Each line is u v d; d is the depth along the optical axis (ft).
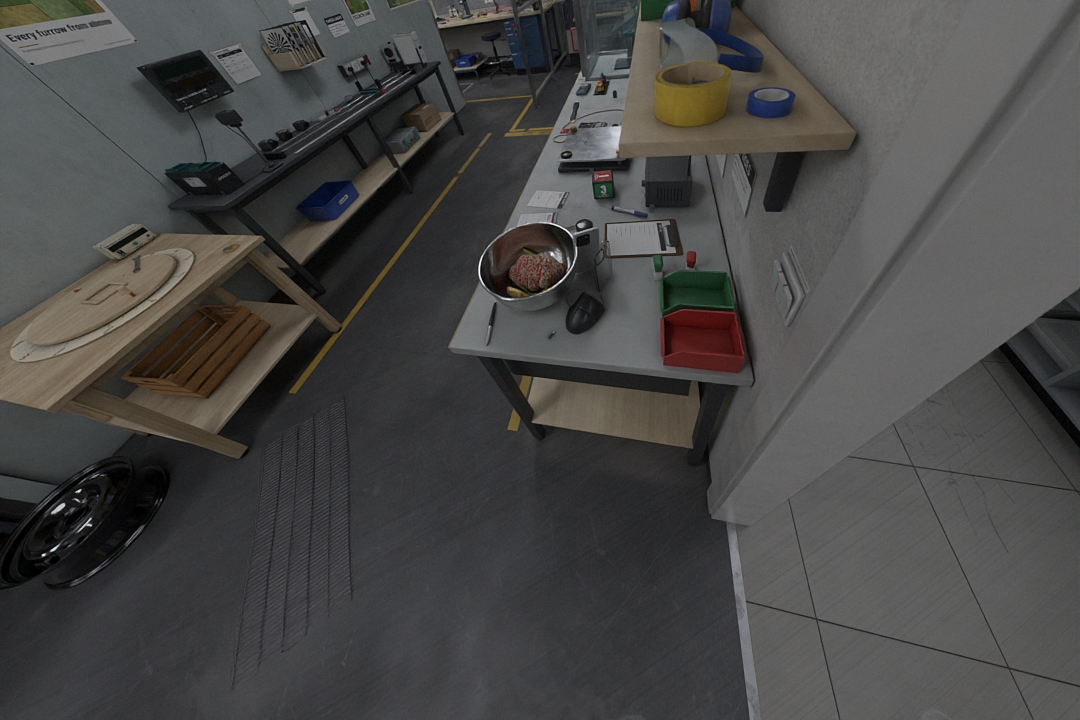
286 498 4.745
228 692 3.487
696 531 3.857
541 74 17.998
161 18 6.120
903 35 0.992
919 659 3.017
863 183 1.174
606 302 3.002
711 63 1.430
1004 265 0.894
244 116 7.378
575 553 3.873
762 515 3.344
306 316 6.350
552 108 14.149
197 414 5.156
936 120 0.828
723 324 2.578
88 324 4.199
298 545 4.317
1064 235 0.807
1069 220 0.780
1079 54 0.581
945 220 0.837
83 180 5.294
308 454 5.147
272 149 7.535
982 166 0.739
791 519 3.812
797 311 1.681
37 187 4.898
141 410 4.189
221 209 5.941
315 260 8.774
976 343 1.115
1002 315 1.012
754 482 2.638
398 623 3.671
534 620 3.538
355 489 4.698
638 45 2.389
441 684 3.317
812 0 1.561
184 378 5.048
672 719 2.979
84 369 3.784
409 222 9.426
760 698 2.991
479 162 11.494
